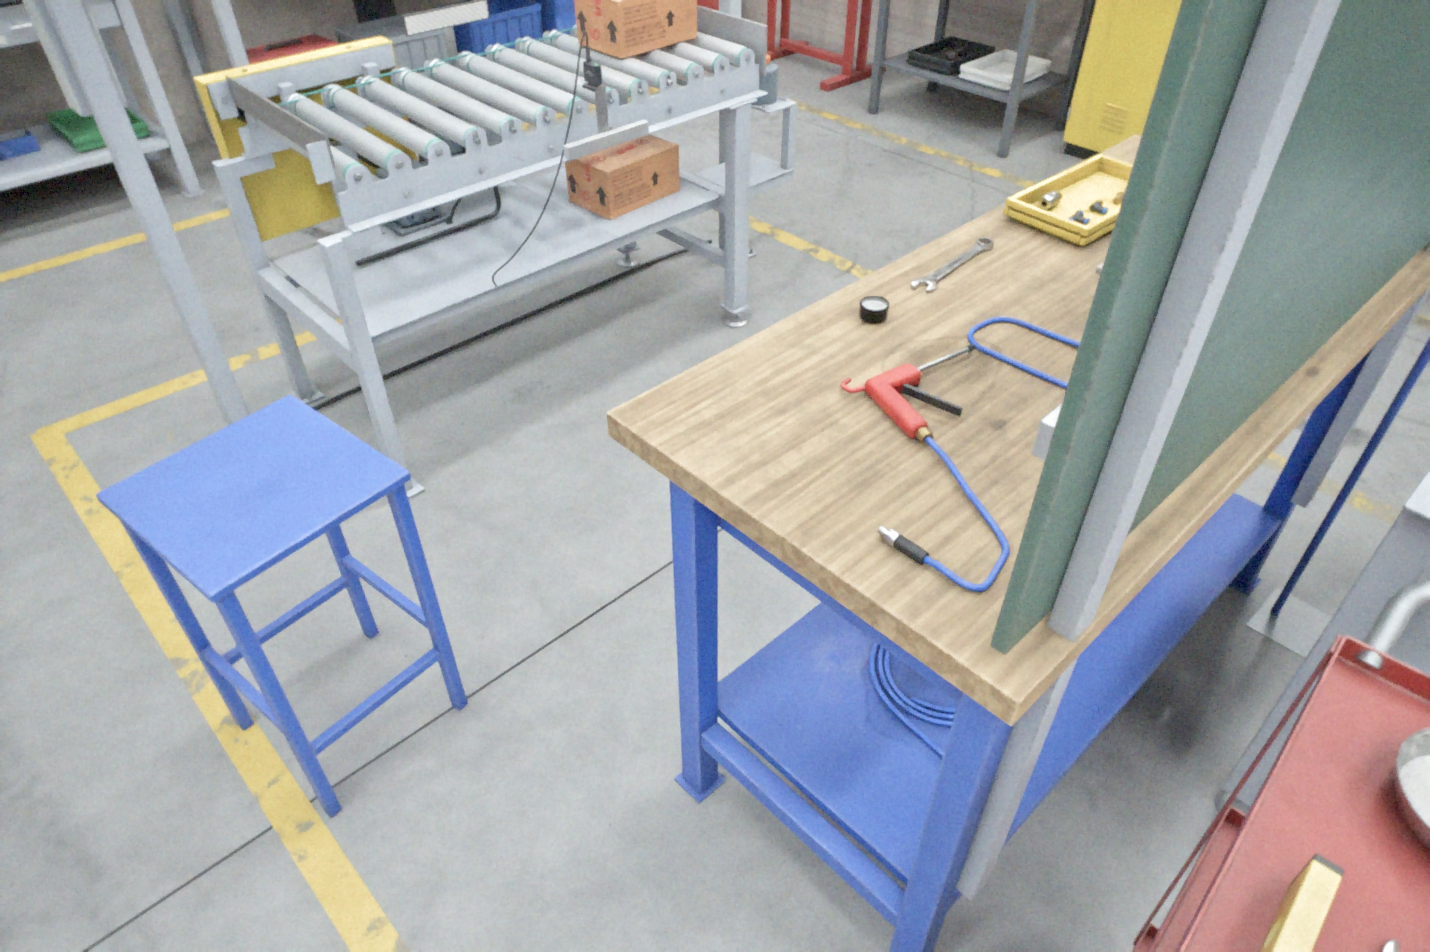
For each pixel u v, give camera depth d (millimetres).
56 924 1555
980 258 1526
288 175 2430
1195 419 963
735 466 1124
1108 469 797
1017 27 4343
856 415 1202
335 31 4129
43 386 2729
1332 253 1042
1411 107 969
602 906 1579
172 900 1586
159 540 1367
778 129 4275
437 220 2578
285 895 1593
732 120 2561
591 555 2208
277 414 1600
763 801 1538
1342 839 813
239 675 1636
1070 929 1551
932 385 1253
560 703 1890
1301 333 1139
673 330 2965
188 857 1644
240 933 1545
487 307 3072
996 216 1644
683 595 1397
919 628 934
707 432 1175
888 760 1537
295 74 2267
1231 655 1984
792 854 1649
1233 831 1168
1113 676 1667
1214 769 1777
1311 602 2098
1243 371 1013
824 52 4822
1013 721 887
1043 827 1688
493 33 4338
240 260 3316
